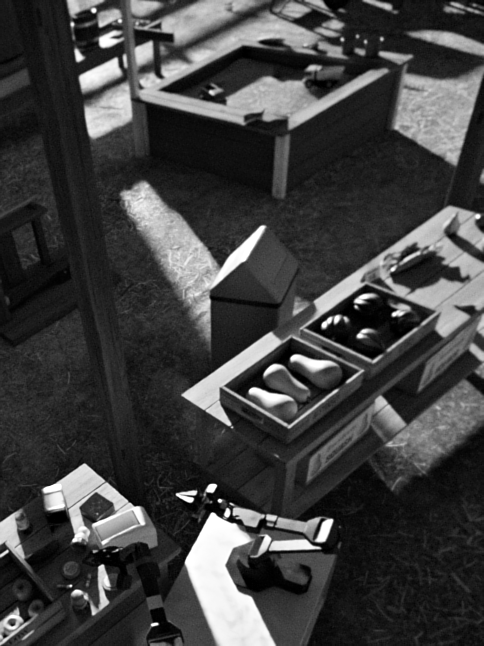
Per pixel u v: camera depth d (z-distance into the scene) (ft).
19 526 7.684
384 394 10.057
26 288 14.859
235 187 16.715
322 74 16.360
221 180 17.118
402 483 9.742
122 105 22.056
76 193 5.938
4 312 14.288
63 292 14.820
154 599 5.768
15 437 12.226
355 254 13.745
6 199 19.125
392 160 15.950
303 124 14.681
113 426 8.486
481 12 20.802
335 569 9.046
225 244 15.057
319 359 8.687
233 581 7.331
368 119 16.331
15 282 15.380
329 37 22.146
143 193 17.561
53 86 5.206
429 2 22.320
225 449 10.004
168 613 7.266
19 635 6.501
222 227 15.573
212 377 8.897
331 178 16.000
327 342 8.420
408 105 17.671
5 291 15.381
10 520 7.970
